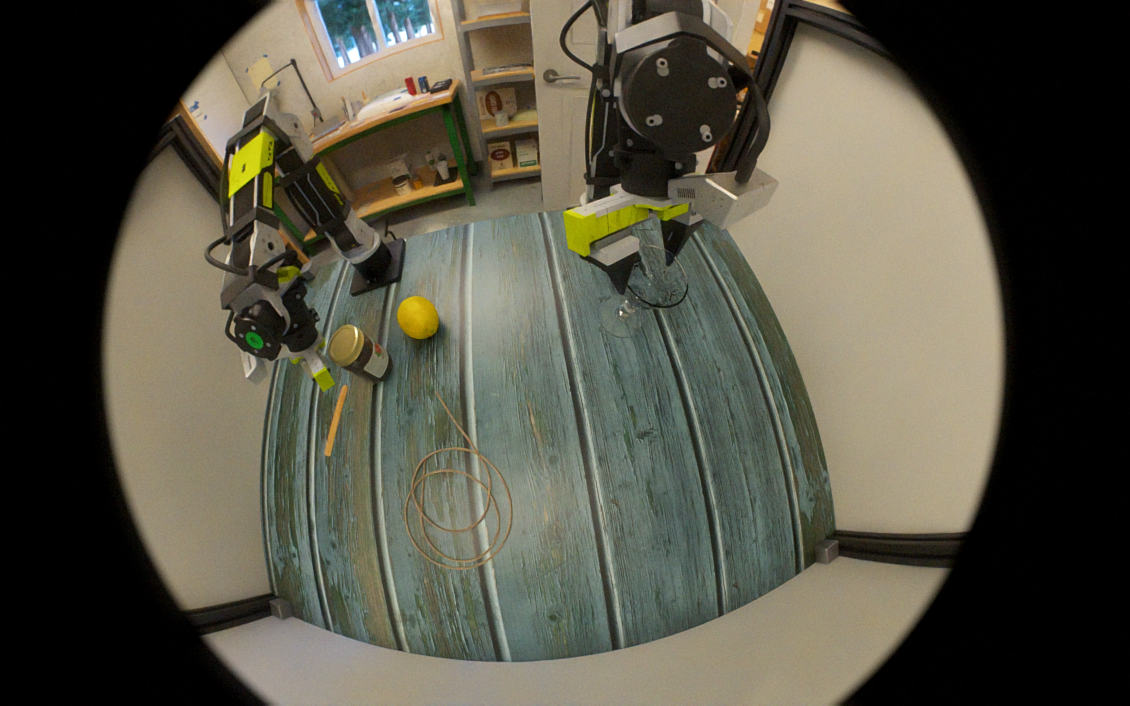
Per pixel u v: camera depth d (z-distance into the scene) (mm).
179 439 188
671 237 269
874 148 157
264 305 204
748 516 350
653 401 441
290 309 255
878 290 237
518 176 1832
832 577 218
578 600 316
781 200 401
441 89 1104
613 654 263
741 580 303
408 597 310
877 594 114
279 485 372
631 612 302
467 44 1042
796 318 443
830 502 332
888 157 140
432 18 838
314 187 311
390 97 1035
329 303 552
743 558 320
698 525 354
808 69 183
